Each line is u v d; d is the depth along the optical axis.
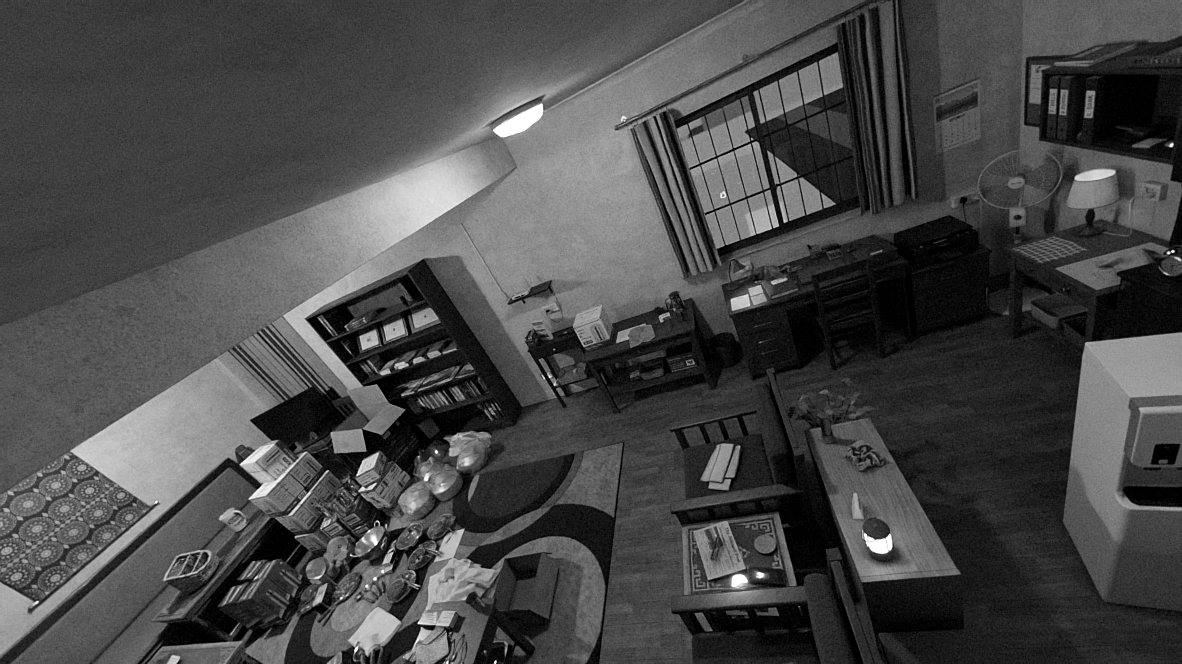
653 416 4.103
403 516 4.511
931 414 2.875
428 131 1.337
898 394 3.117
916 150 3.270
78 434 0.965
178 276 1.226
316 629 3.698
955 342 3.280
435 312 4.348
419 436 5.633
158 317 1.158
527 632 2.833
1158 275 2.001
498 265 4.331
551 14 0.745
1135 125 2.225
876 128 3.108
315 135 0.726
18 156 0.343
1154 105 2.172
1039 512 2.176
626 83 3.317
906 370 3.262
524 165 3.764
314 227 1.689
